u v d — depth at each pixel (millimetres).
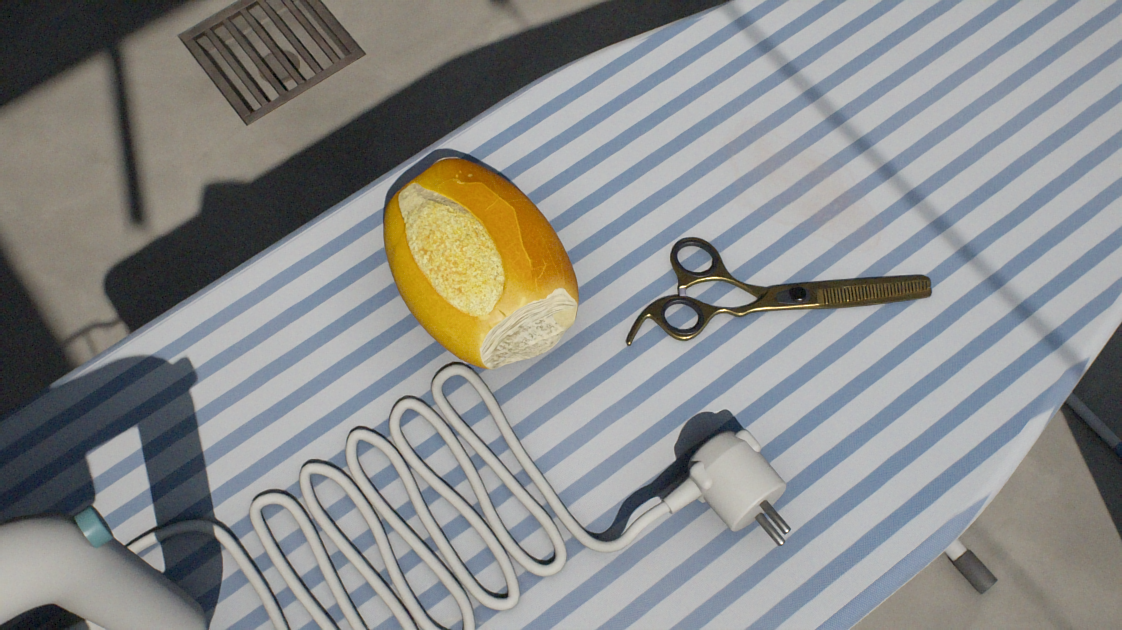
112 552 490
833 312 713
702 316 709
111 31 1908
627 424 688
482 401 696
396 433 683
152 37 1900
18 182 1796
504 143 769
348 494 671
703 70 787
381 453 685
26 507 678
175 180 1789
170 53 1886
